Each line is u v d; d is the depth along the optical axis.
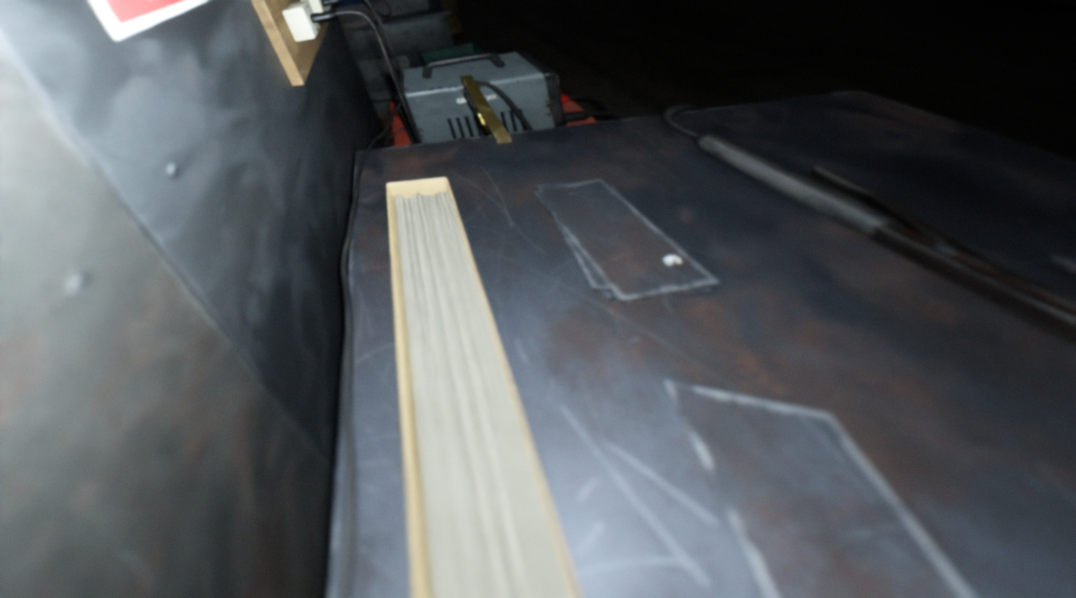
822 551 0.161
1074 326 0.202
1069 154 0.873
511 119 0.757
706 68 1.560
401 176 0.466
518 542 0.173
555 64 1.894
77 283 0.157
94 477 0.142
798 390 0.212
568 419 0.221
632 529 0.179
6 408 0.124
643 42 1.923
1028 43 1.281
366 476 0.216
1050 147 0.900
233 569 0.185
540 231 0.348
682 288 0.267
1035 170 0.305
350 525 0.196
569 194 0.370
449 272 0.306
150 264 0.197
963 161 0.326
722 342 0.240
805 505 0.173
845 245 0.281
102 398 0.153
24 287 0.140
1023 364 0.204
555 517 0.175
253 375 0.245
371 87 1.872
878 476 0.177
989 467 0.175
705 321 0.253
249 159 0.332
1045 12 1.433
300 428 0.276
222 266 0.251
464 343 0.254
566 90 1.628
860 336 0.229
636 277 0.281
